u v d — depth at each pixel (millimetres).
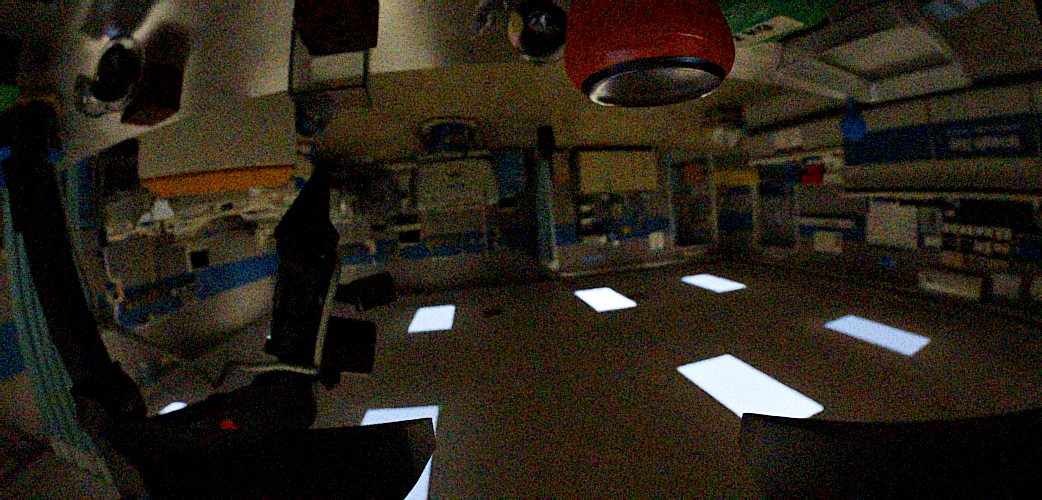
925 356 2004
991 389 1124
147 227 2551
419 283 6730
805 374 2452
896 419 1486
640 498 1590
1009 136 699
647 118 4350
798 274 5573
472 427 2454
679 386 2731
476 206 6483
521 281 7003
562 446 2155
